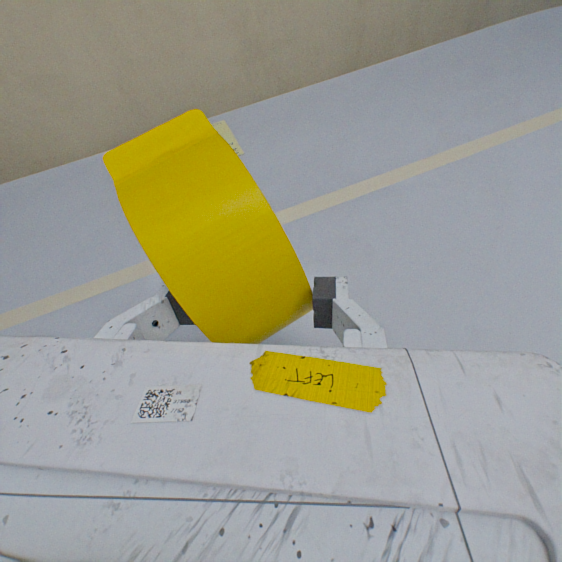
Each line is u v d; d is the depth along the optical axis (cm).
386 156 43.1
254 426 6.8
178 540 5.5
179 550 5.4
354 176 41.3
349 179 41.1
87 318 32.8
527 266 28.9
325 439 6.5
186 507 5.9
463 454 6.0
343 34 75.1
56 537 5.7
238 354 8.5
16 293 36.8
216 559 5.3
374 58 82.4
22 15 53.1
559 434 6.1
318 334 27.8
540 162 37.7
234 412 7.2
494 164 38.7
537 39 59.8
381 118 49.9
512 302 26.9
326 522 5.5
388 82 57.8
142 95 68.4
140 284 34.7
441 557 5.0
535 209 33.2
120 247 39.3
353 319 10.3
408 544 5.2
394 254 32.1
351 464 6.0
